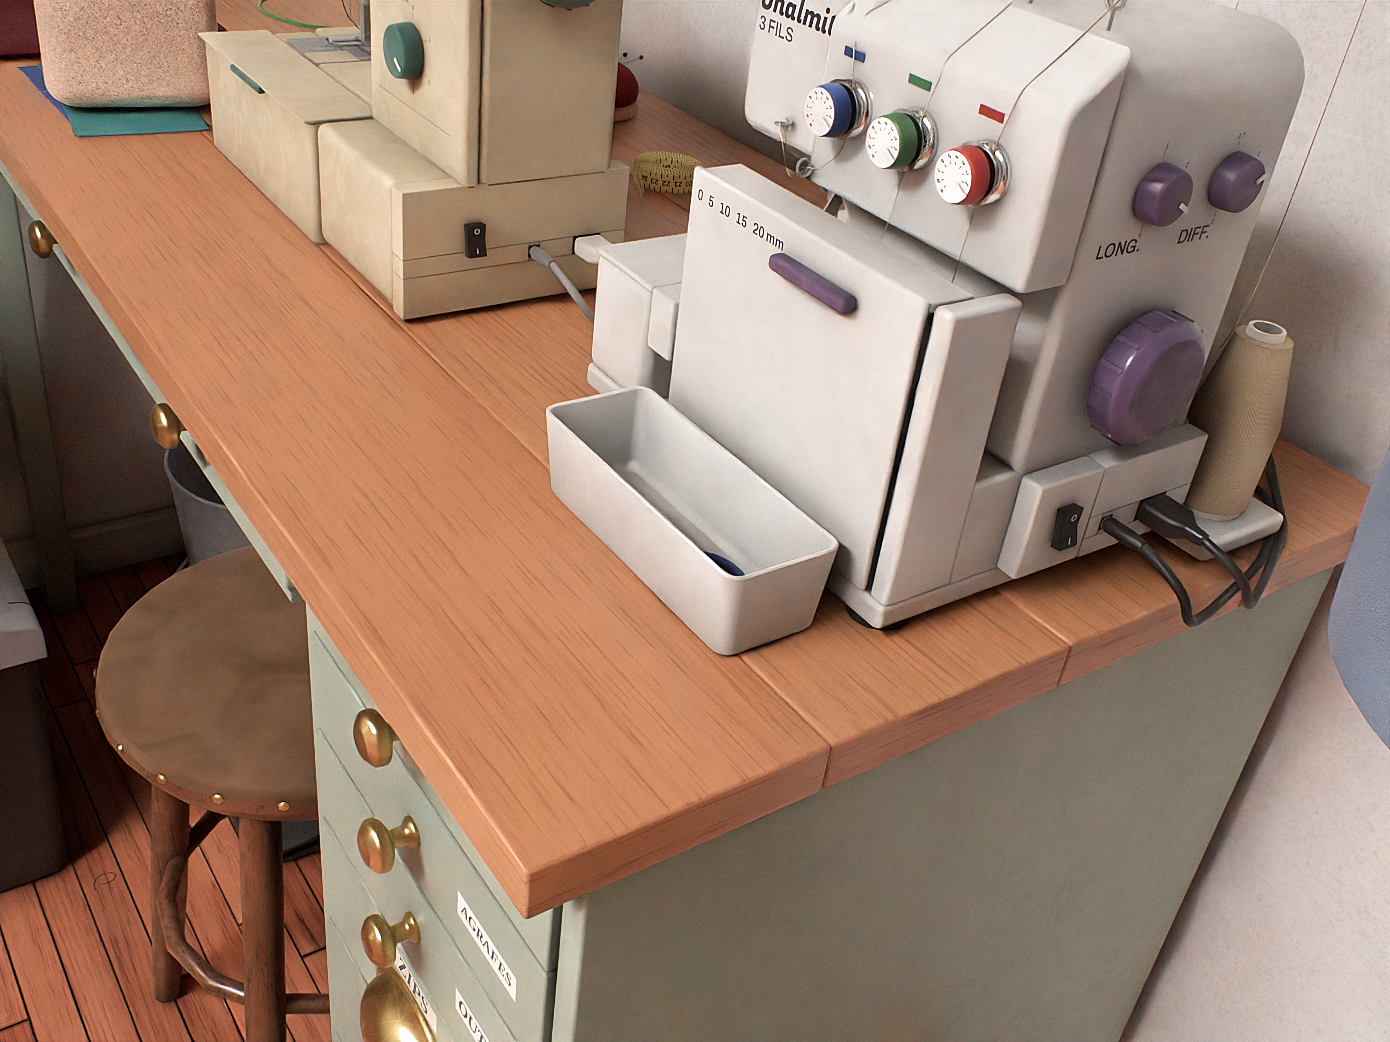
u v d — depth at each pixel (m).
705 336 0.689
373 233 0.864
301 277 0.909
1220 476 0.715
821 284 0.592
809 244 0.604
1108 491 0.665
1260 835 0.984
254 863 0.976
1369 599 0.451
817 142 0.647
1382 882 0.911
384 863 0.697
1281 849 0.972
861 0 0.616
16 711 1.264
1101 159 0.551
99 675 0.989
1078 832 0.823
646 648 0.618
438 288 0.861
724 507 0.684
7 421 1.662
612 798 0.537
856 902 0.701
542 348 0.861
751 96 0.727
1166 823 0.902
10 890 1.376
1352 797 0.914
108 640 1.021
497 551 0.669
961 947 0.811
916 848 0.708
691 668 0.610
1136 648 0.700
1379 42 0.781
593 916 0.568
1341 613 0.474
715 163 1.202
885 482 0.601
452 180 0.839
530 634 0.618
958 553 0.641
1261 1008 1.022
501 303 0.906
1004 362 0.583
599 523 0.677
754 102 0.726
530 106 0.832
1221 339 0.913
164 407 0.850
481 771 0.541
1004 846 0.771
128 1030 1.260
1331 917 0.951
